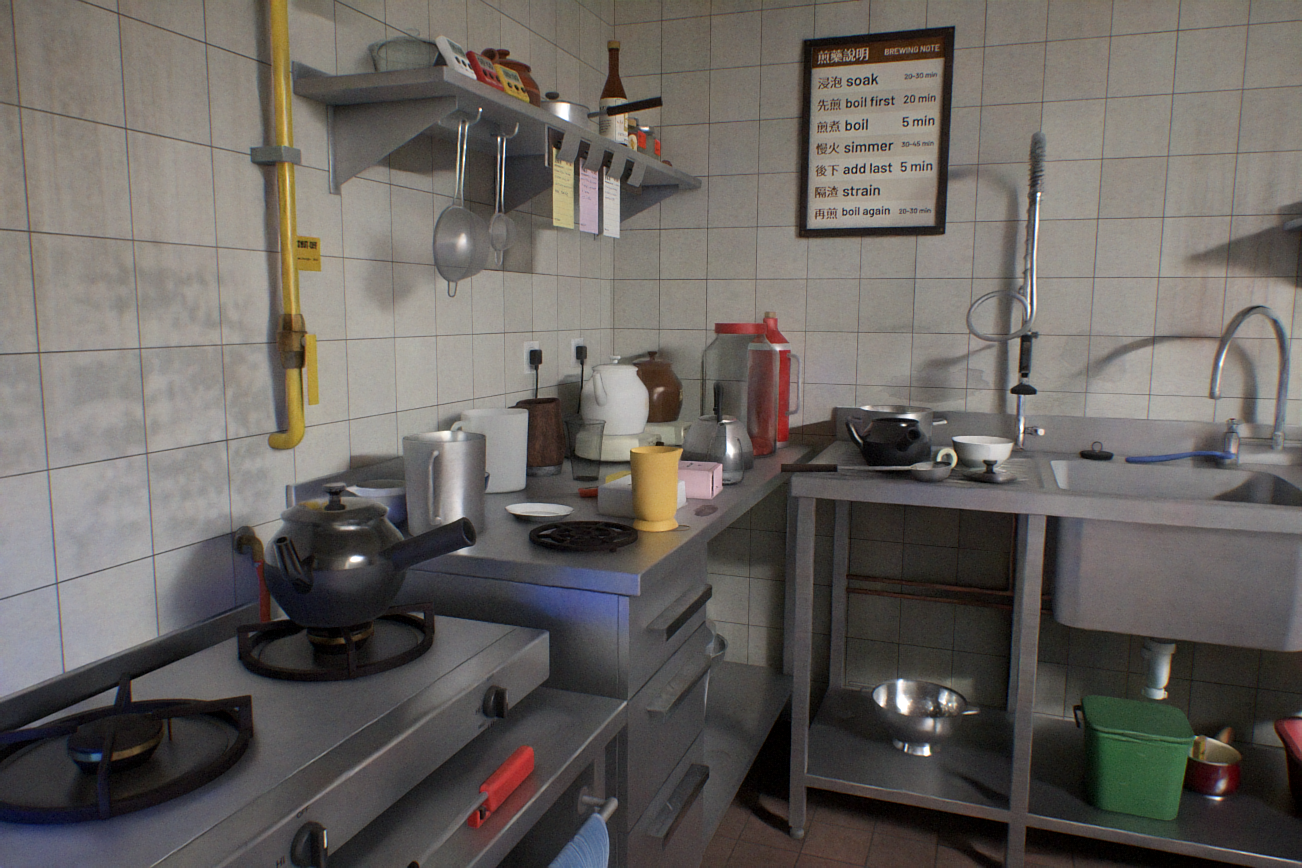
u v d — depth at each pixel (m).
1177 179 2.380
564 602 1.468
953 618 2.706
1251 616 1.912
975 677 2.704
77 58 1.229
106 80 1.270
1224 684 2.483
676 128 2.812
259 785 0.942
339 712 1.112
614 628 1.443
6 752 0.990
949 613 2.708
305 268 1.648
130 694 1.096
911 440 2.098
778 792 2.505
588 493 1.989
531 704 1.378
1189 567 1.937
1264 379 2.367
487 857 1.014
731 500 1.970
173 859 0.818
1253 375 2.375
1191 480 2.314
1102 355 2.488
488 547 1.568
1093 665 2.590
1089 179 2.449
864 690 2.822
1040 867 2.175
